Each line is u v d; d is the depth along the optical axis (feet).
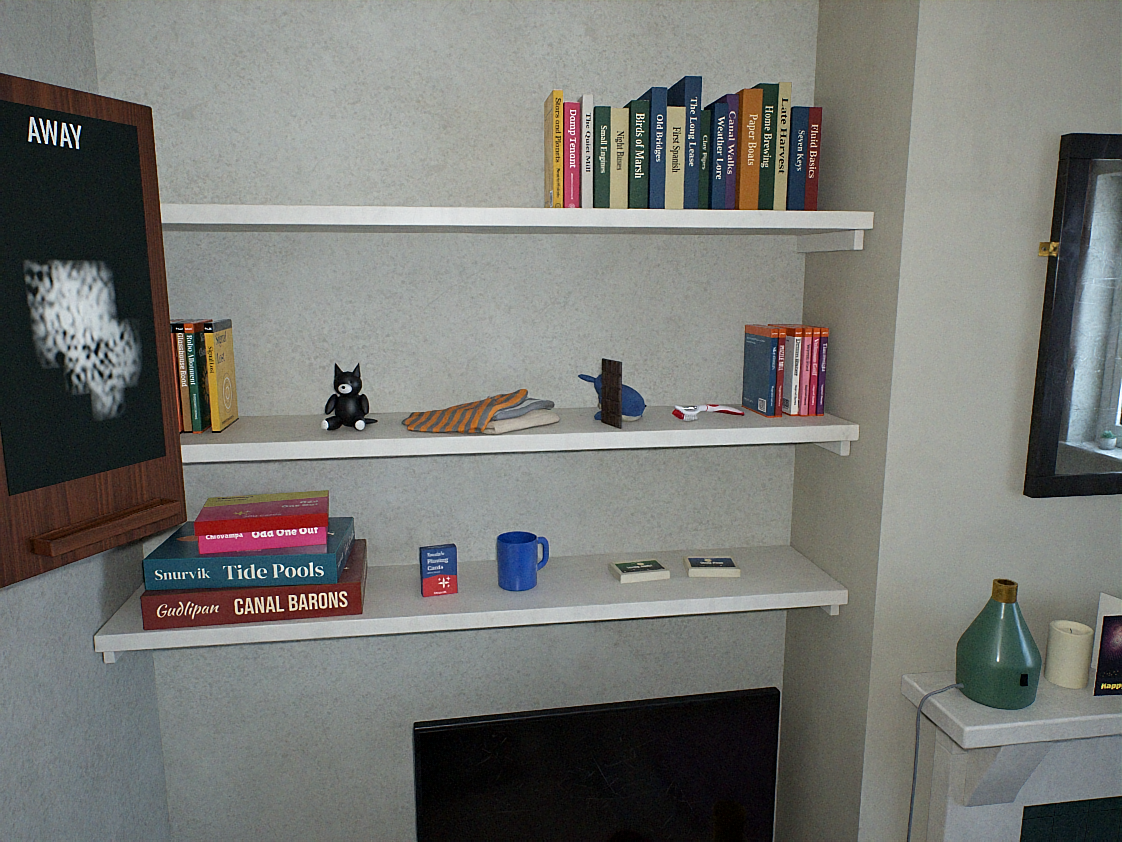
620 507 5.771
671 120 4.787
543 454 5.618
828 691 5.486
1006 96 4.424
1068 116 4.498
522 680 5.896
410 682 5.770
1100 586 5.082
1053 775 5.106
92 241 3.134
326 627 4.691
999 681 4.512
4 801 3.566
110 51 4.789
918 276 4.534
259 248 5.106
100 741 4.582
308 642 5.607
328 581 4.701
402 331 5.328
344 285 5.222
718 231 5.037
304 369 5.278
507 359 5.464
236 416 5.095
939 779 5.057
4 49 3.747
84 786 4.362
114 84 4.823
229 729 5.634
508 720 5.118
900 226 4.496
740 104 4.886
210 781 5.680
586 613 4.917
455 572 5.070
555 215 4.468
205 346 4.839
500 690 5.884
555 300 5.441
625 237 5.436
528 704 5.937
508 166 5.242
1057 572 5.017
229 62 4.894
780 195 5.060
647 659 6.015
